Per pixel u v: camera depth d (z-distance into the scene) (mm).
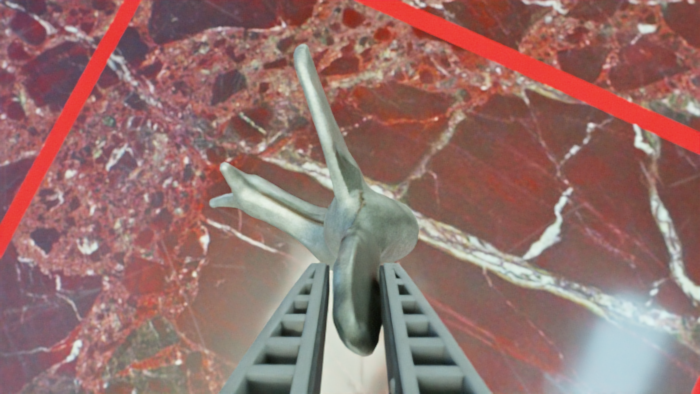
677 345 370
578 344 379
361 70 428
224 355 410
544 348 381
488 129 409
